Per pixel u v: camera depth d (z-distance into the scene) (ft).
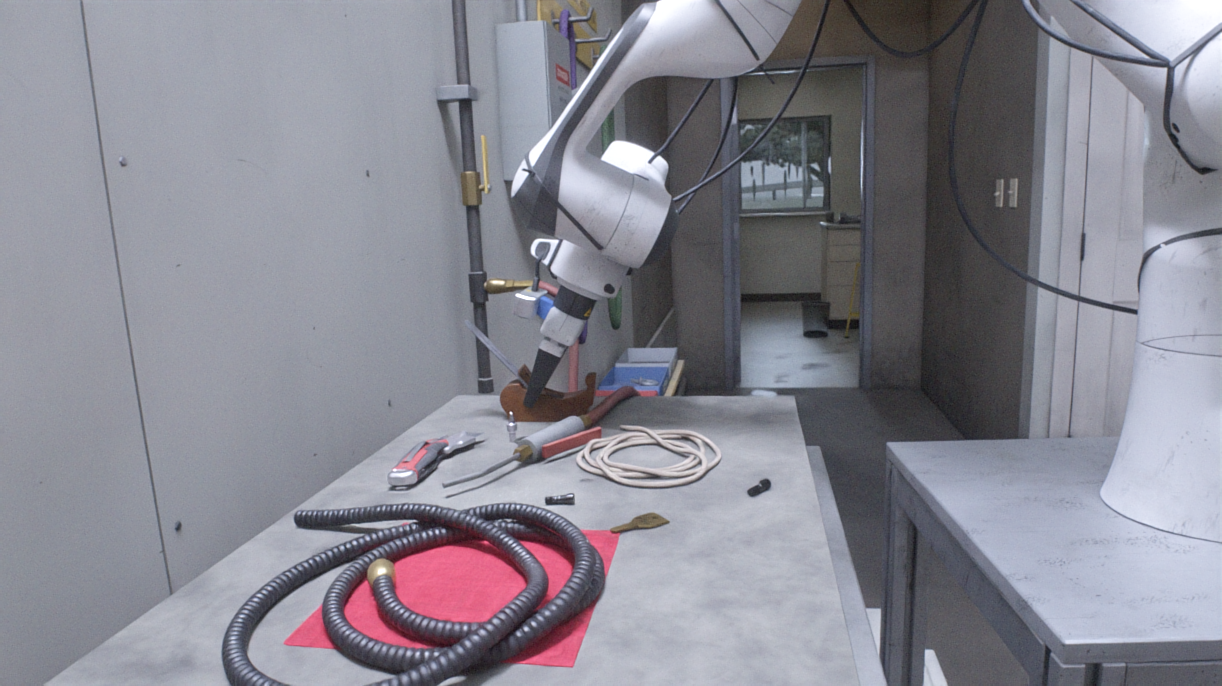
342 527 2.195
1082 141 8.882
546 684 1.437
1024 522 2.031
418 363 3.722
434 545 2.025
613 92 2.469
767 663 1.472
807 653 1.498
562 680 1.447
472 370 4.454
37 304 1.695
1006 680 6.361
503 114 4.969
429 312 3.858
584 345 7.509
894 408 14.542
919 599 2.704
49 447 1.721
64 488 1.759
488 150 4.761
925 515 2.342
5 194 1.617
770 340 21.836
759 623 1.613
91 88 1.850
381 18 3.357
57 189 1.747
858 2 14.685
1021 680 6.348
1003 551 1.875
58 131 1.748
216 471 2.285
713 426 3.019
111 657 1.567
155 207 2.051
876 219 15.384
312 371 2.808
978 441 2.698
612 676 1.453
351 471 2.669
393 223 3.469
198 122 2.217
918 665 2.752
